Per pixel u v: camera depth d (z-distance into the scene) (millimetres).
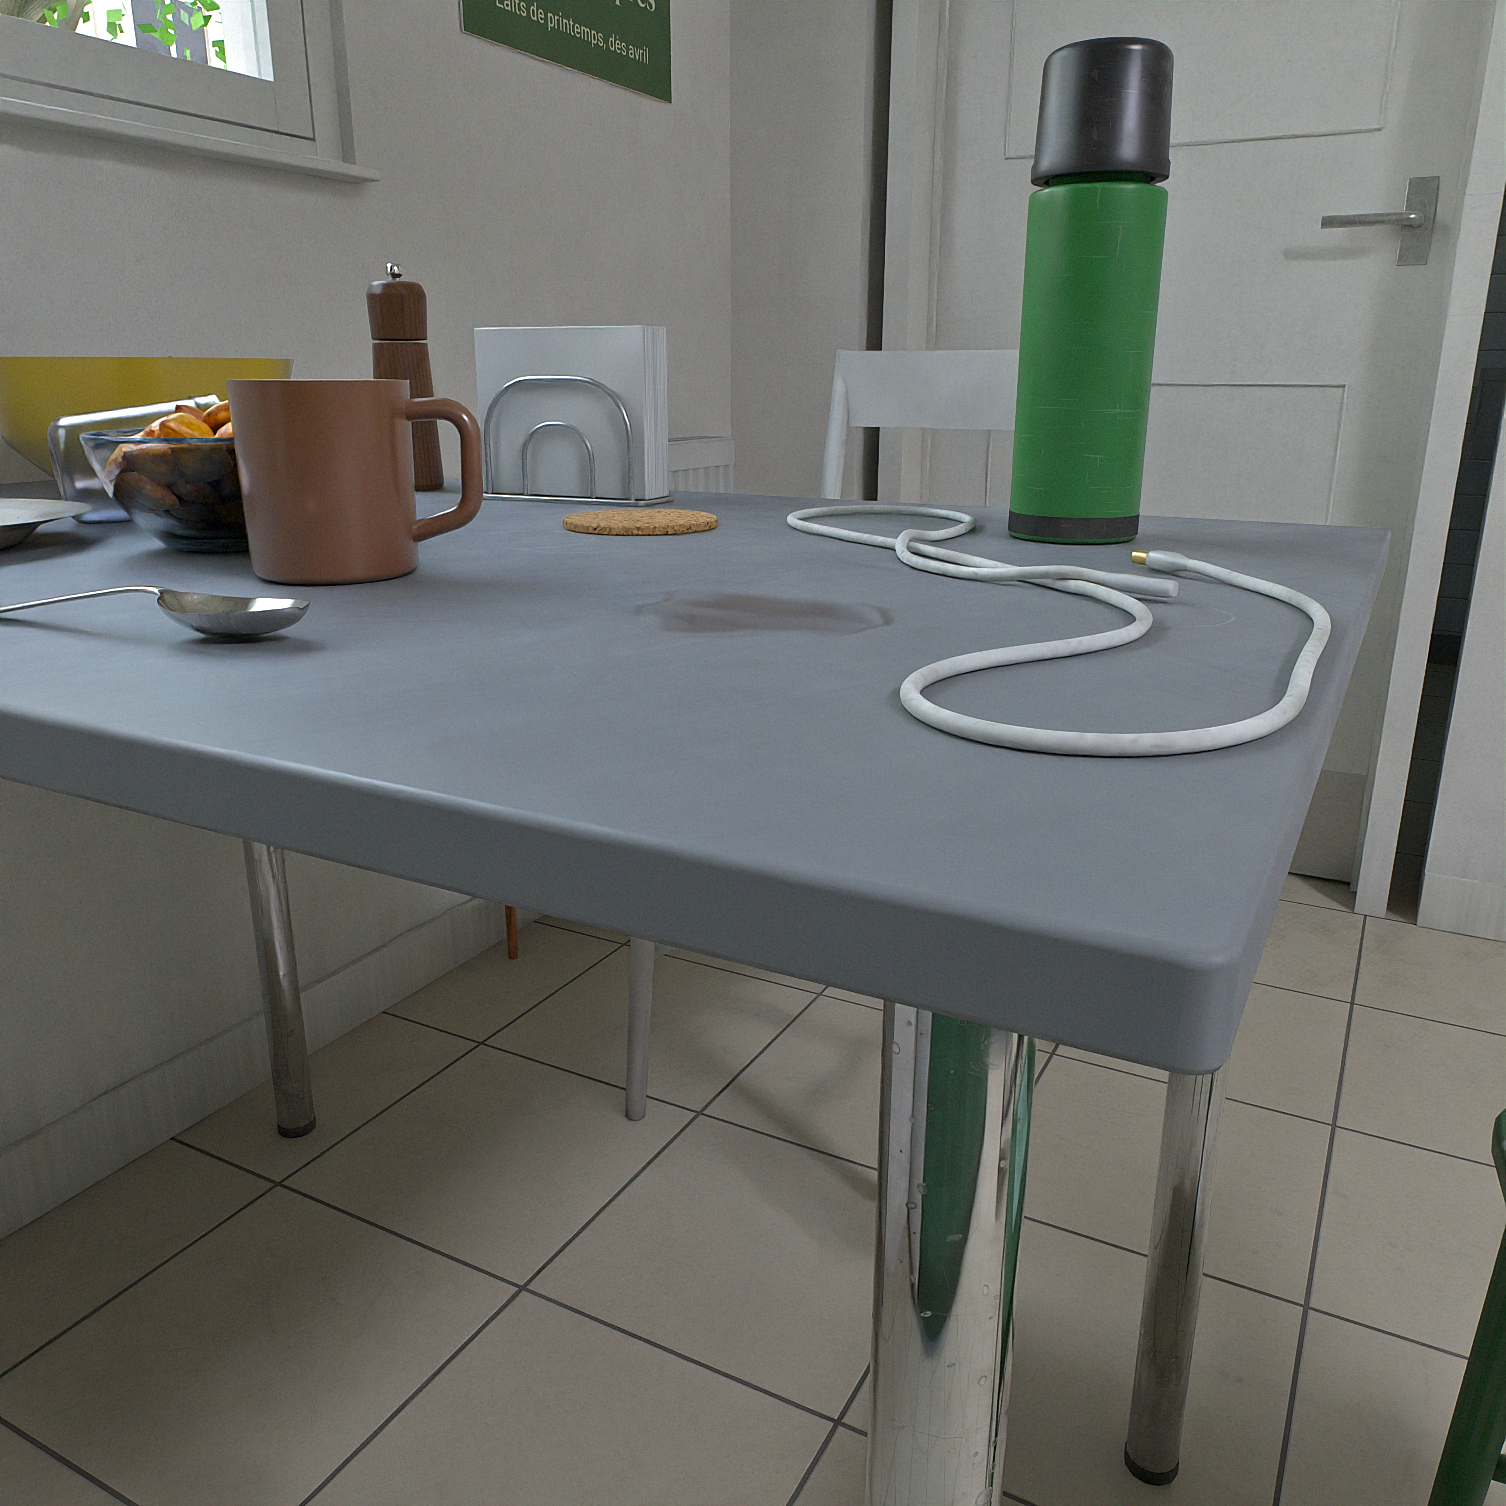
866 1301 1158
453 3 1552
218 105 1307
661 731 343
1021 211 2068
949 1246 315
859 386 1526
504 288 1708
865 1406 1040
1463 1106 1468
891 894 238
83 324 1191
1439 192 1789
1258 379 1963
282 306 1389
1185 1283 912
